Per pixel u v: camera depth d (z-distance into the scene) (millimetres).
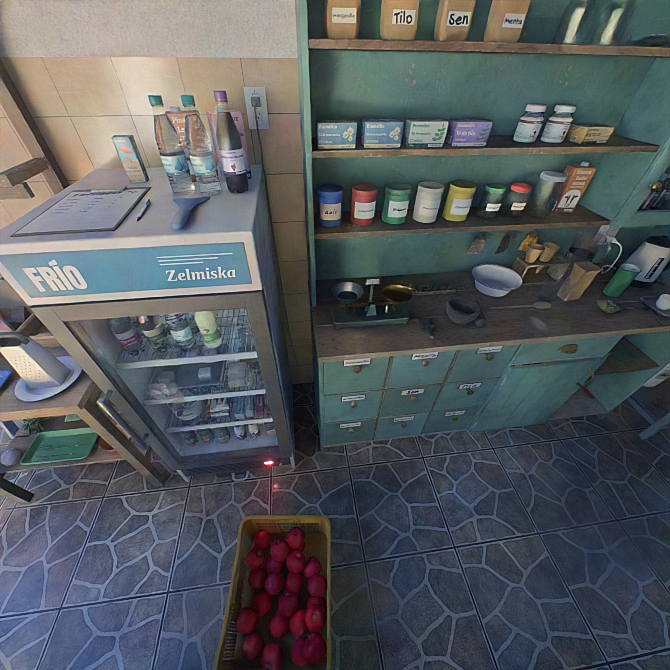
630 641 1214
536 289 1496
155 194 878
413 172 1235
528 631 1236
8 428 1782
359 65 982
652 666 1163
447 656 1183
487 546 1453
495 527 1512
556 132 1059
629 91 1130
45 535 1466
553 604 1298
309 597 1307
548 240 1551
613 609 1286
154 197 859
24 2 820
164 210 789
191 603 1291
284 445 1433
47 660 1161
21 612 1261
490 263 1605
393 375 1334
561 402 1684
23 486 1631
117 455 1489
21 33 859
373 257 1488
